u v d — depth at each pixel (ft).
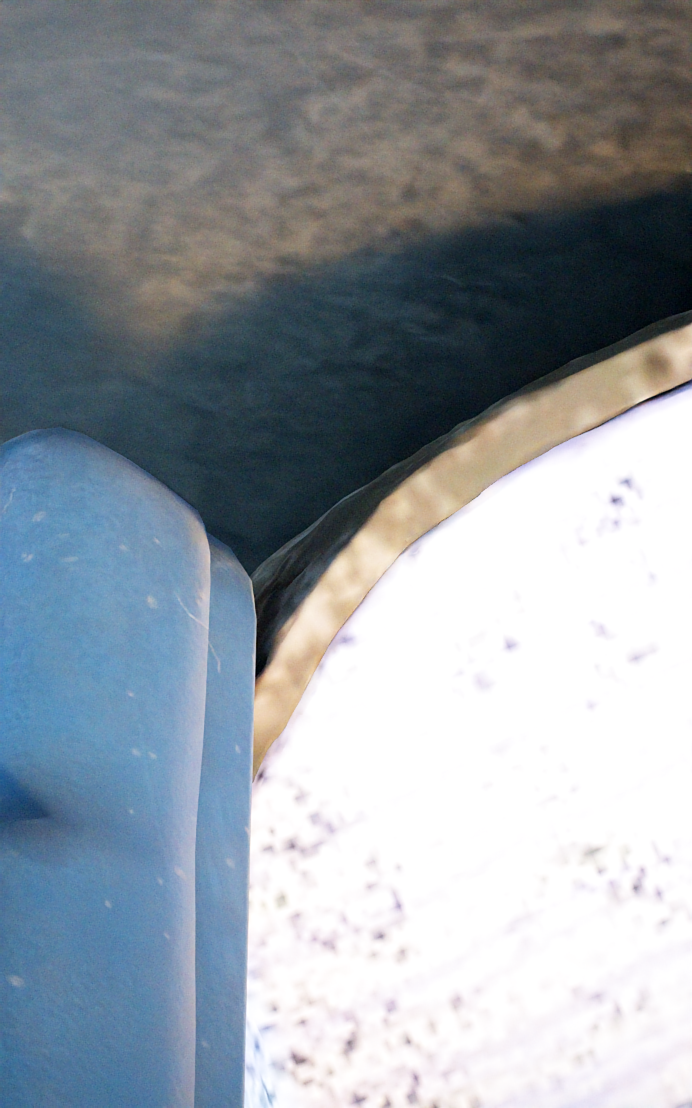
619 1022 0.385
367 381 0.531
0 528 0.376
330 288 0.503
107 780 0.346
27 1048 0.309
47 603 0.361
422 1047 0.381
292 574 0.407
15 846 0.328
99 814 0.341
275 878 0.383
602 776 0.390
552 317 0.505
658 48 0.433
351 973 0.382
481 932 0.385
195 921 0.345
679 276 0.490
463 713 0.389
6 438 0.562
